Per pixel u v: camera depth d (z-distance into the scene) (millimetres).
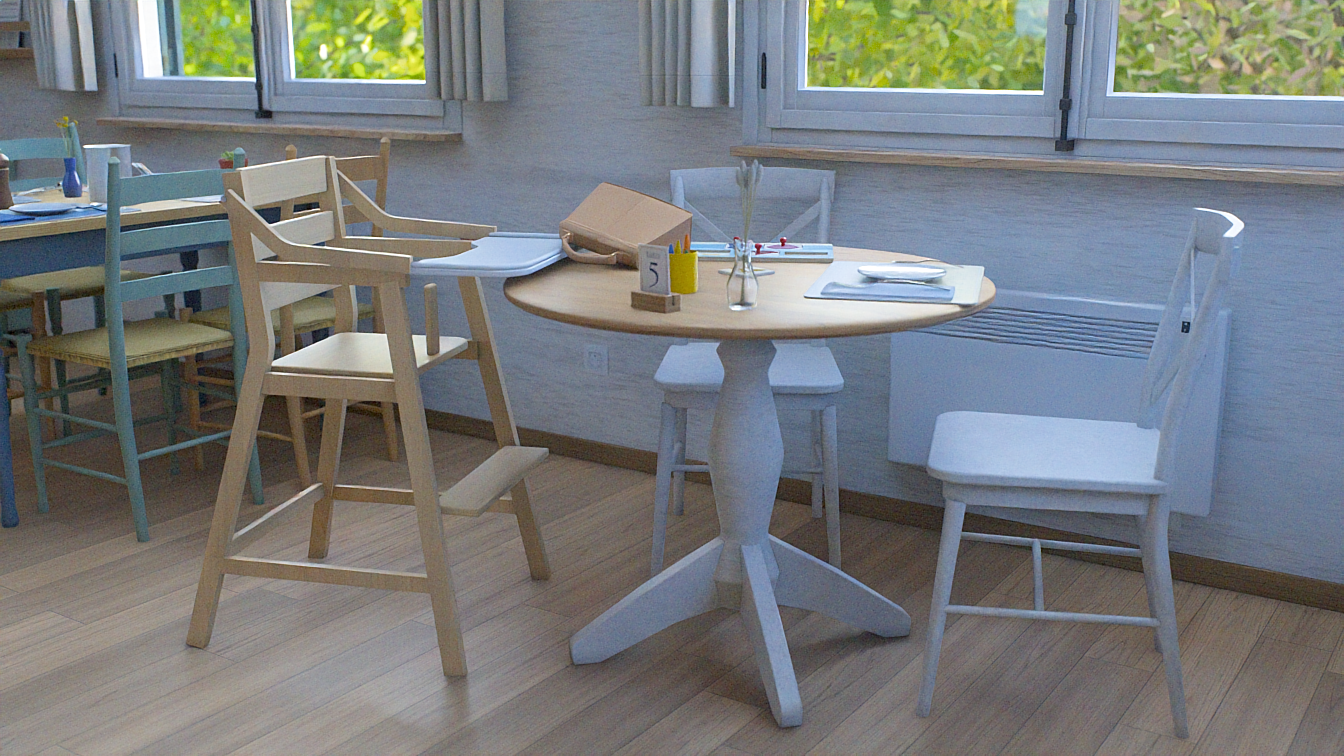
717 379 2963
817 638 2750
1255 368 2876
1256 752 2300
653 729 2385
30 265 3349
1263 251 2822
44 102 5071
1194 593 2970
